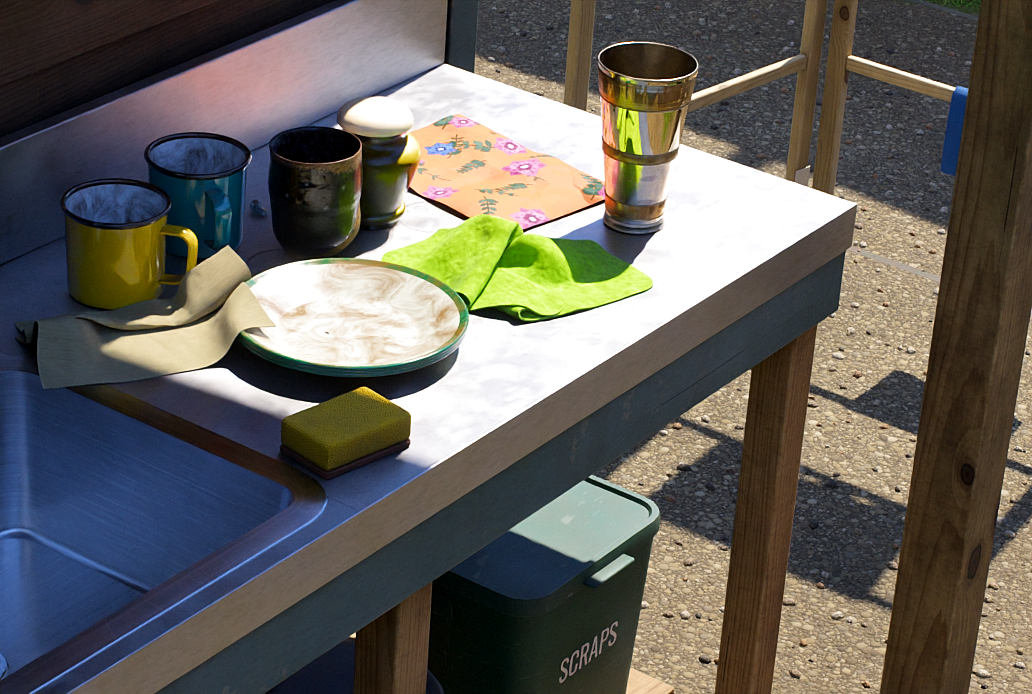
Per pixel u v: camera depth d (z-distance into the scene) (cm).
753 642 292.5
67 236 243.3
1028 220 270.7
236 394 232.9
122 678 199.6
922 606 290.7
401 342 240.9
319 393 233.9
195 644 205.6
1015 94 263.9
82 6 251.7
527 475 238.4
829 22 562.5
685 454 410.3
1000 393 279.2
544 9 559.1
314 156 257.1
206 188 250.4
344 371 232.8
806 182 448.3
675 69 262.5
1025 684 364.4
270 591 211.4
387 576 225.3
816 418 422.0
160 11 260.0
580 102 399.9
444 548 231.1
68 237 243.1
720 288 255.1
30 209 251.2
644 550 287.9
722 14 562.7
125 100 256.9
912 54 550.5
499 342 243.6
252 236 258.5
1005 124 265.6
